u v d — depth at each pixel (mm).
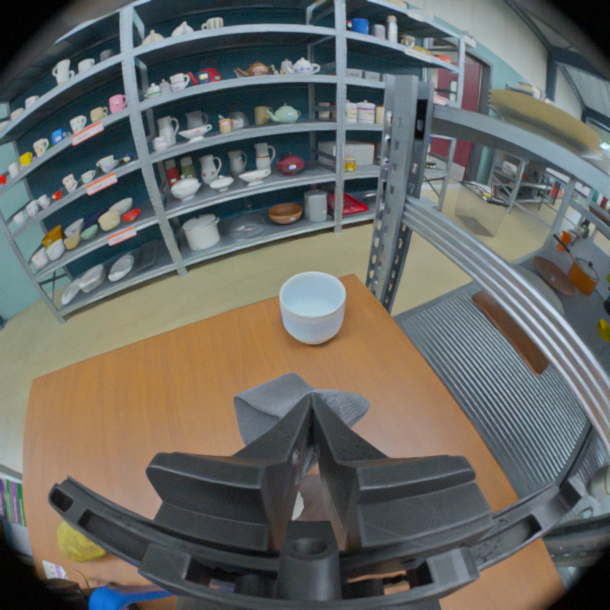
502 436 333
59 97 514
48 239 1057
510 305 201
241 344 313
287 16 899
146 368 282
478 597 65
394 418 238
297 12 886
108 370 274
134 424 224
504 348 475
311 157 1864
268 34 865
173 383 269
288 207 1904
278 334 323
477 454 193
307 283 322
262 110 1355
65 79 408
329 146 1650
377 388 265
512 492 148
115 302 1461
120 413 231
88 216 1275
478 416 373
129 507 150
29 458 137
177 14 599
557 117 105
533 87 1360
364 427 234
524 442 310
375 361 290
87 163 1080
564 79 1673
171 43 594
